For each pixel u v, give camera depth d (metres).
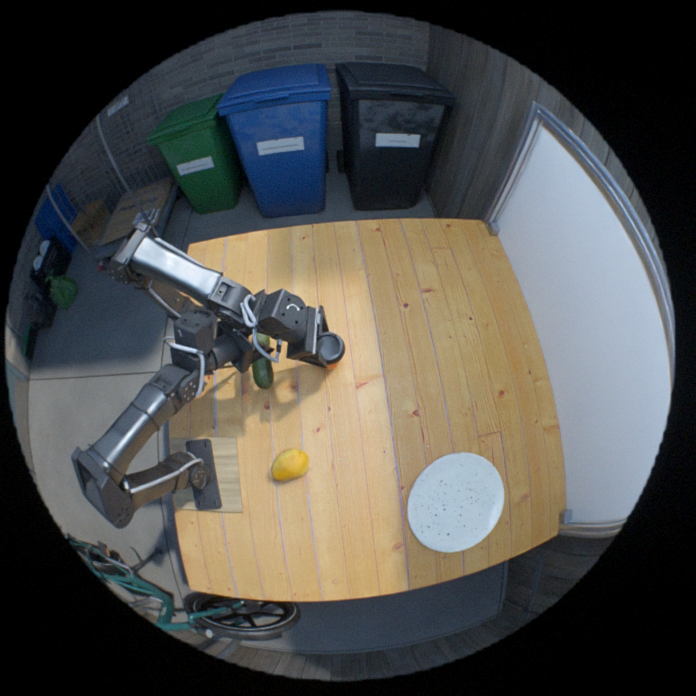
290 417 0.752
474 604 1.085
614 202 0.377
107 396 1.545
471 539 0.608
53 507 1.133
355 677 0.584
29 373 1.564
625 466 0.399
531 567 0.905
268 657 0.831
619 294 0.451
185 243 1.971
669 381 0.253
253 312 0.507
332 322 0.847
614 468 0.445
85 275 1.926
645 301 0.355
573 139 0.395
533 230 0.759
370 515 0.660
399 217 2.023
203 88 1.380
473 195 1.419
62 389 1.547
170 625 0.502
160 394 0.418
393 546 0.628
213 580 0.576
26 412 1.396
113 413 1.506
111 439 0.334
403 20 0.851
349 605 1.139
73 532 1.102
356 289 0.886
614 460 0.453
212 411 0.755
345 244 0.949
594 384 0.570
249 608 0.879
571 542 0.682
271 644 0.993
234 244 0.959
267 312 0.498
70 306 1.814
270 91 1.075
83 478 0.304
